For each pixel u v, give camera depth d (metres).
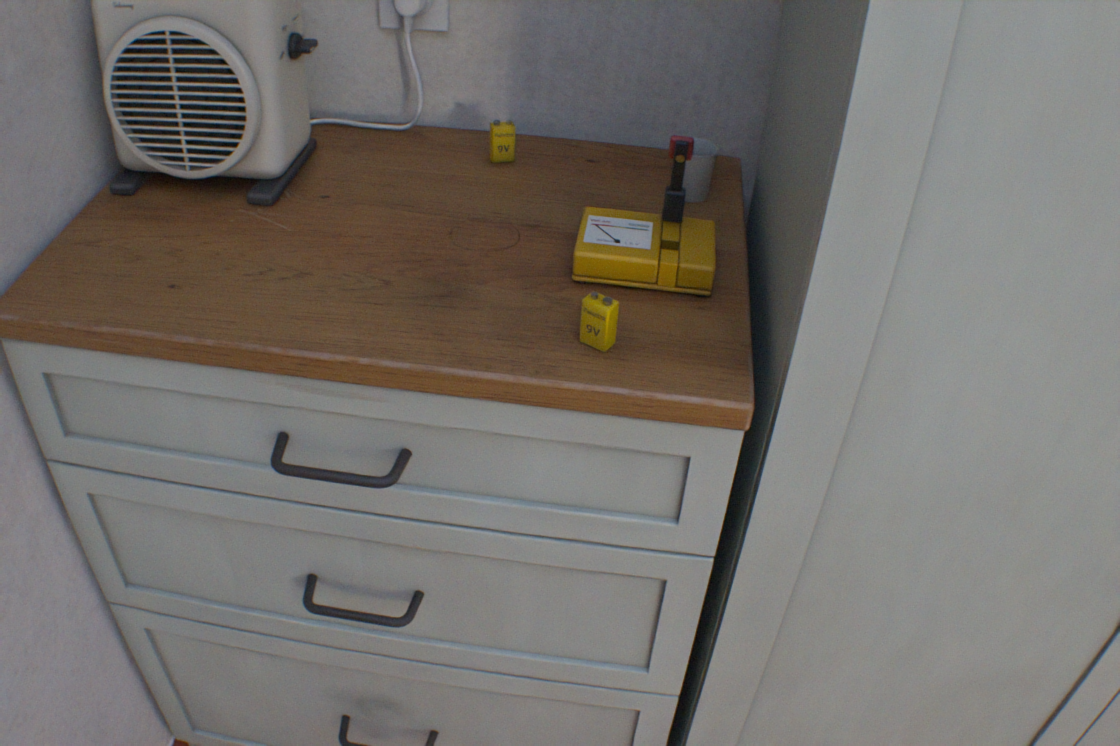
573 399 0.790
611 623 1.001
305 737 1.260
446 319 0.840
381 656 1.087
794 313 0.753
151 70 0.910
